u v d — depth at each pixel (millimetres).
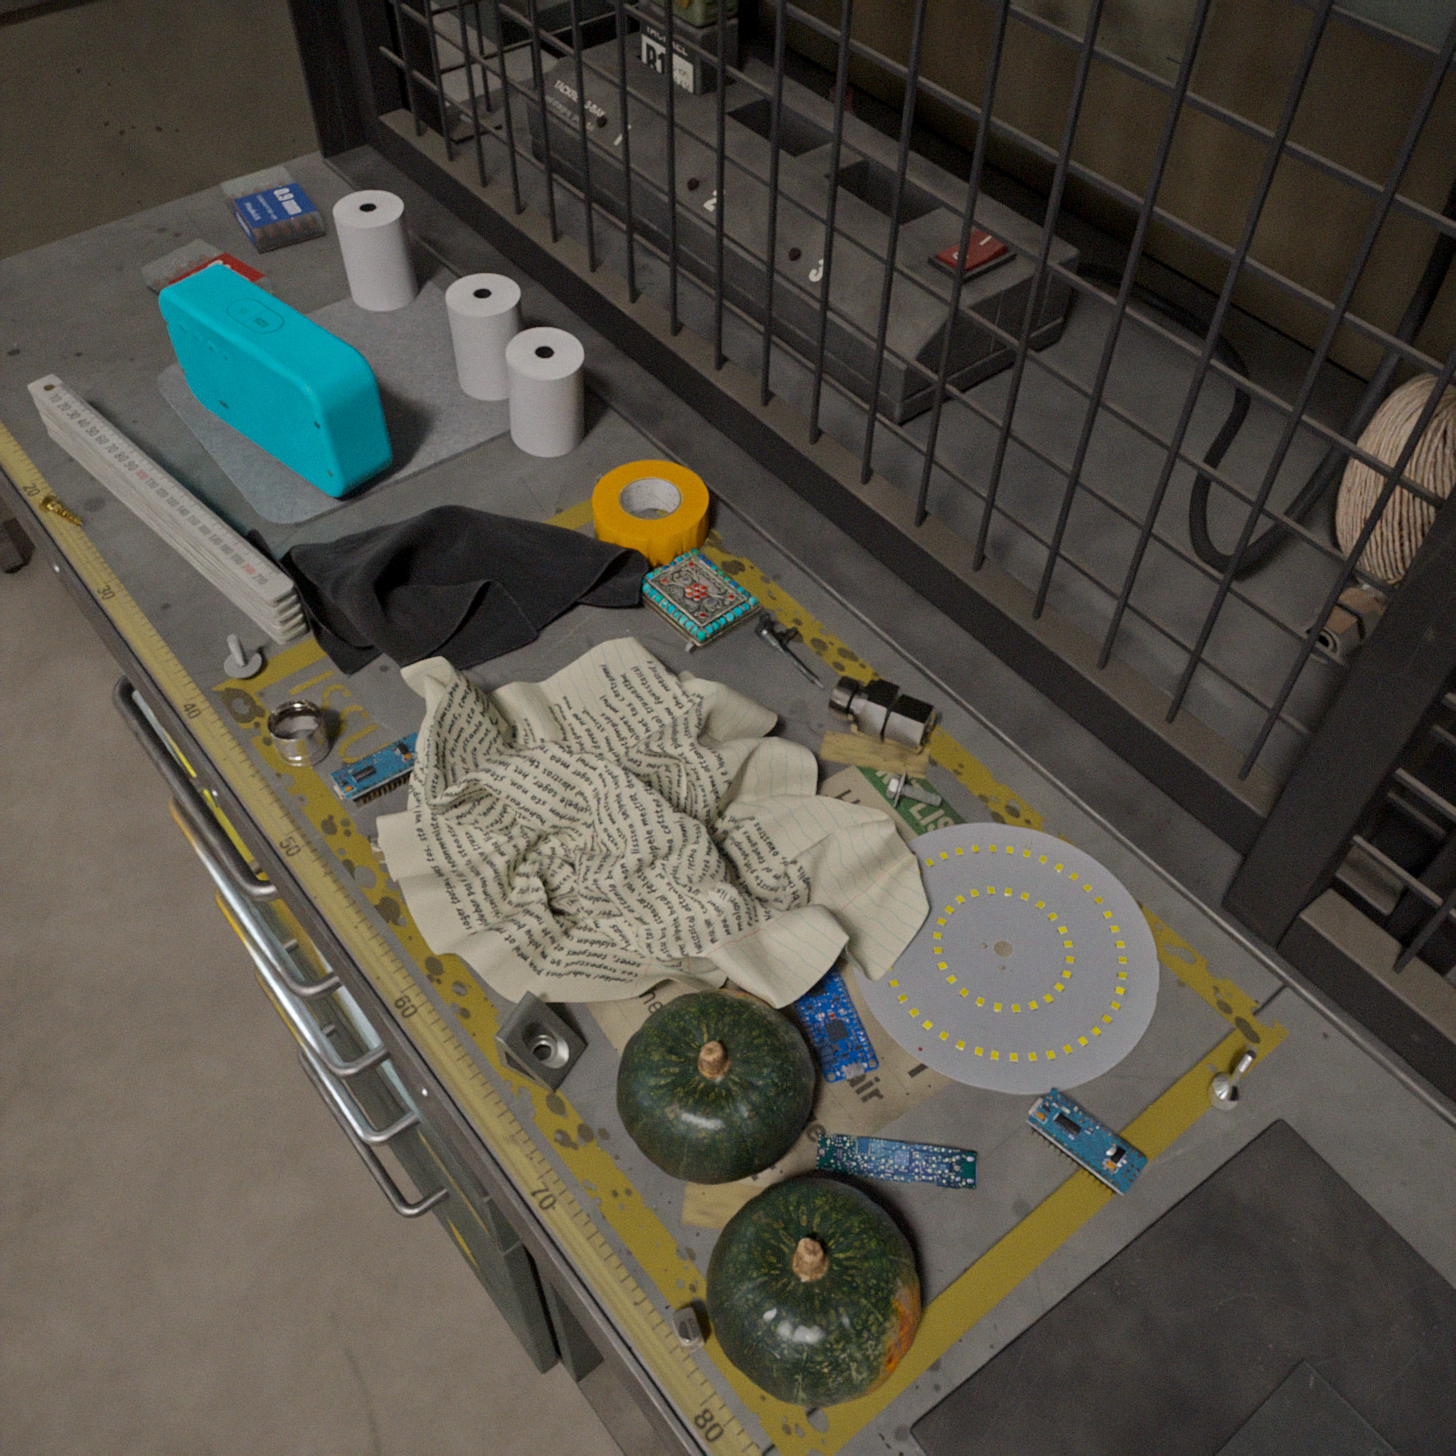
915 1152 523
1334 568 733
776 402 750
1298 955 563
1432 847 551
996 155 979
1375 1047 552
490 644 685
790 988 526
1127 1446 460
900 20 988
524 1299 1068
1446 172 736
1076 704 644
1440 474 643
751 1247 457
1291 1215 510
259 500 748
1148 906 599
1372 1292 493
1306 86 774
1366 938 544
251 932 814
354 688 670
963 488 769
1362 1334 484
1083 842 619
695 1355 481
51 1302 1368
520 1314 1096
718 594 699
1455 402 658
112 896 1664
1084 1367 475
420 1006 563
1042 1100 530
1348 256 804
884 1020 561
